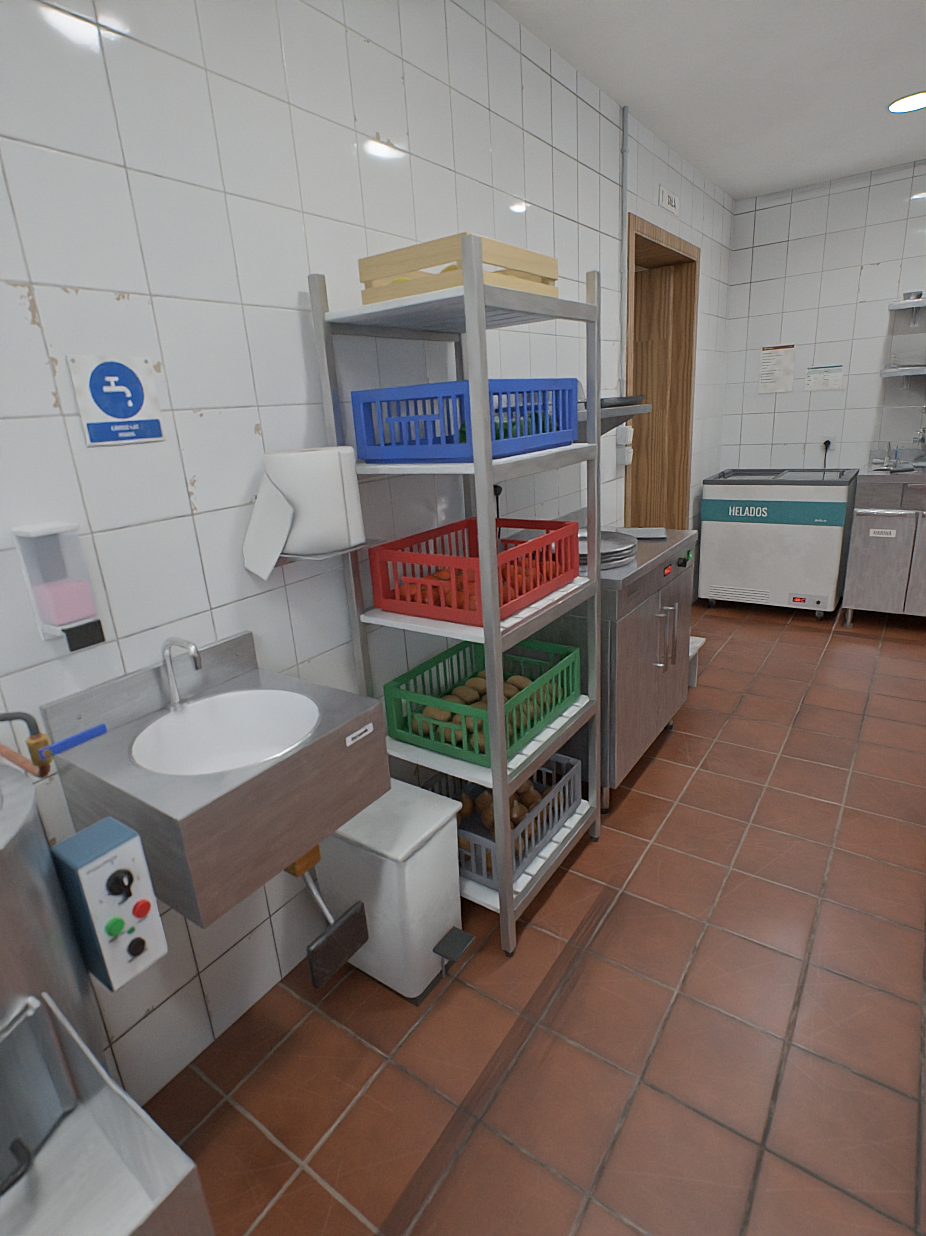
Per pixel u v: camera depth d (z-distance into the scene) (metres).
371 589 1.786
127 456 1.198
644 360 3.877
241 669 1.440
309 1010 1.599
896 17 2.130
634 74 2.387
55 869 0.867
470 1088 1.390
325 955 1.156
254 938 1.599
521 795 2.060
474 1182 1.221
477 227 1.970
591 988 1.606
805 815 2.193
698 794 2.347
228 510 1.387
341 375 1.600
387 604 1.661
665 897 1.879
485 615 1.423
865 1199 1.155
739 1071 1.386
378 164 1.612
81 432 1.129
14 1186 0.698
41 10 1.005
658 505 4.078
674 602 2.331
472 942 1.593
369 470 1.514
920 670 3.211
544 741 1.756
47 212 1.045
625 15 2.013
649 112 2.718
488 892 1.751
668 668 2.504
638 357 3.892
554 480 2.583
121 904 0.873
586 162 2.470
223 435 1.355
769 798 2.297
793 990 1.563
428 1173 1.241
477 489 1.340
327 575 1.646
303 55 1.397
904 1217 1.127
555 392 1.733
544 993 1.601
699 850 2.061
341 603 1.699
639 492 4.127
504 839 1.591
